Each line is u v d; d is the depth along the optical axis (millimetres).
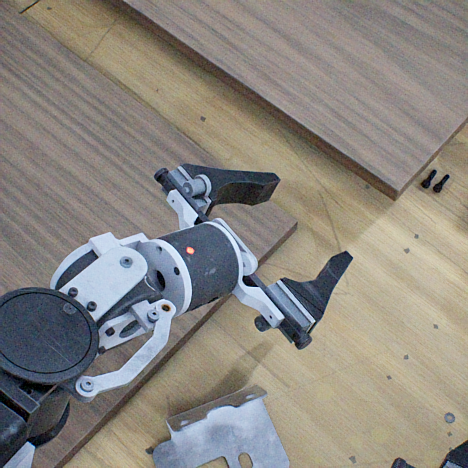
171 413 644
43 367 409
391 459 631
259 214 718
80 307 444
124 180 731
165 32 756
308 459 629
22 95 776
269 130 787
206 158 746
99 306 455
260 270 710
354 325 687
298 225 734
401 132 701
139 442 632
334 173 764
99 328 478
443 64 741
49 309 435
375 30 760
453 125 707
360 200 750
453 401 656
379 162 685
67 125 760
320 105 713
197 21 759
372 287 705
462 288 707
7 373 401
